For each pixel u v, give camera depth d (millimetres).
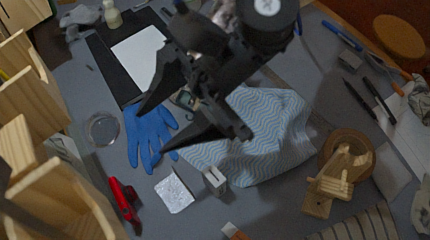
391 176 517
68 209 264
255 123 581
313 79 652
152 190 534
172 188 534
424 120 560
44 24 817
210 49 268
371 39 2099
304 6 792
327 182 419
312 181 476
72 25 735
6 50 299
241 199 521
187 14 236
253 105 580
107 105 635
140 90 624
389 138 568
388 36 1136
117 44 663
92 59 711
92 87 663
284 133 532
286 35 282
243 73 322
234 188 532
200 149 572
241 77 325
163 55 337
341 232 470
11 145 236
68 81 678
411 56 1074
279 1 251
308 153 547
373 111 595
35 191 210
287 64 676
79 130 604
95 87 663
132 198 487
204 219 505
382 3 2375
